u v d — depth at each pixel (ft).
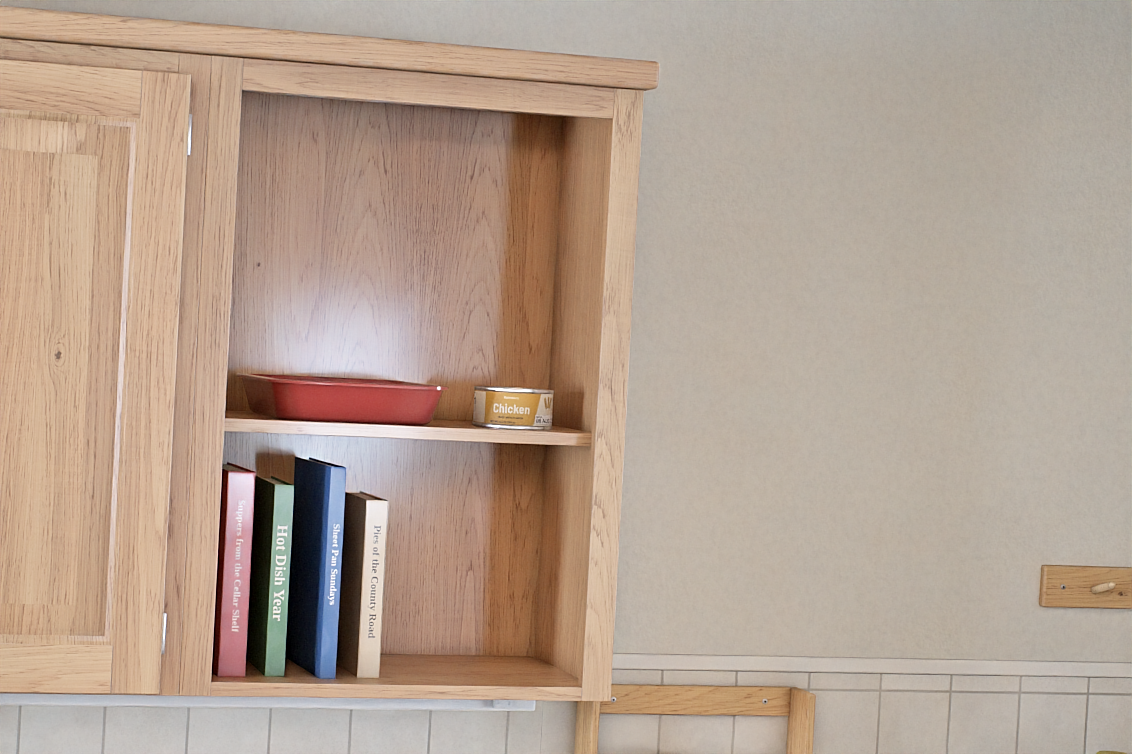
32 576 9.992
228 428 10.408
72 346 10.005
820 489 12.023
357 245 11.356
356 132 11.338
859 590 12.093
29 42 9.985
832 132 11.980
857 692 12.079
